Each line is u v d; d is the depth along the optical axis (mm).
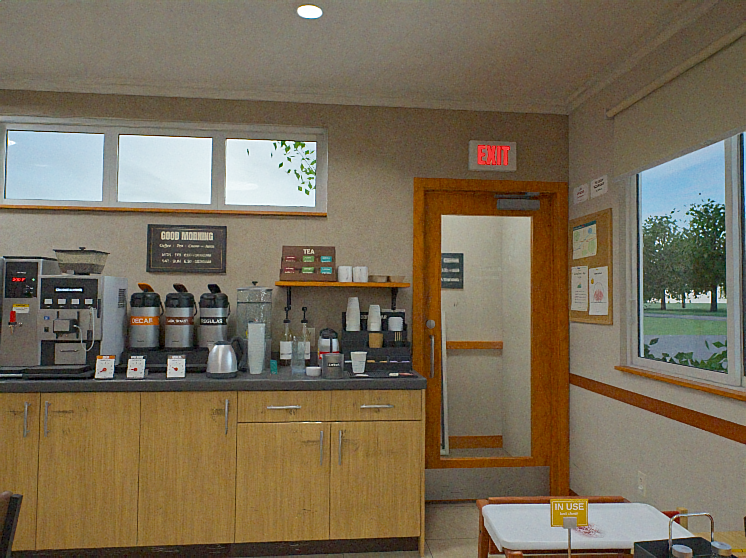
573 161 3566
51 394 2652
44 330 2792
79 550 2704
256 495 2732
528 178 3603
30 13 2565
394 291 3425
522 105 3598
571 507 1134
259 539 2726
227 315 3245
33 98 3304
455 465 3561
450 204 3623
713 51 2234
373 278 3268
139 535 2669
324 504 2764
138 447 2683
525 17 2559
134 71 3218
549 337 3658
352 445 2789
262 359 2977
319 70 3179
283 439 2756
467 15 2546
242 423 2739
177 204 3448
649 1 2412
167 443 2698
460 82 3335
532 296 3665
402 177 3517
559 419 3558
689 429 2414
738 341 2228
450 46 2860
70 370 2695
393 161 3515
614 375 3035
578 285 3448
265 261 3409
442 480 3547
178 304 3092
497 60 3023
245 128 3465
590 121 3346
